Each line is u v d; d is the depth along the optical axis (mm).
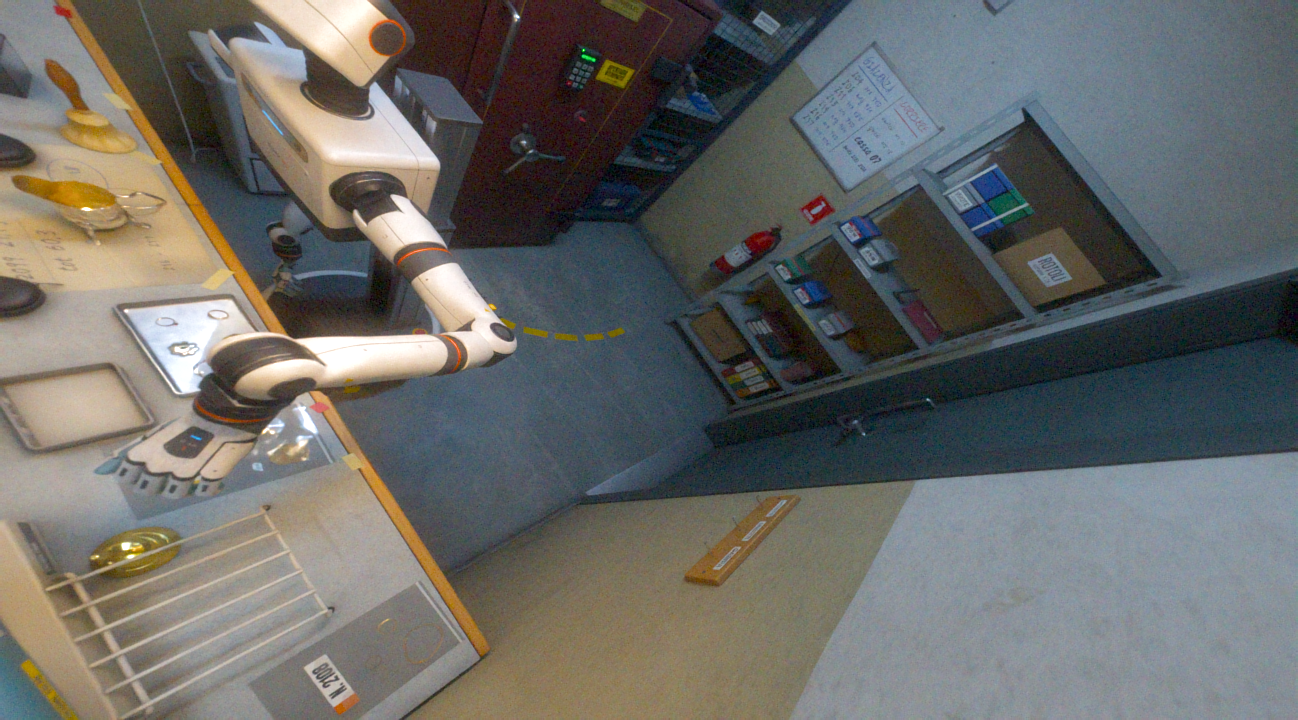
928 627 394
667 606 626
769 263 2073
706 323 2545
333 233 763
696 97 2079
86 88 730
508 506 1633
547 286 2274
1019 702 298
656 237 2958
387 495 708
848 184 2028
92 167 684
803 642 441
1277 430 459
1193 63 1286
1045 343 1260
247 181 1552
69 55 739
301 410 693
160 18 1208
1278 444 438
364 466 708
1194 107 1317
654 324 2640
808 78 1961
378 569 656
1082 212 1568
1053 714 282
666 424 2306
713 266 2549
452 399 1700
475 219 1849
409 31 534
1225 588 318
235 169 1591
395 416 1551
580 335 2248
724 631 512
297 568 562
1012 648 340
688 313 2691
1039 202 1632
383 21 496
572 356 2151
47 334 571
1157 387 952
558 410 1958
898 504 648
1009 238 1733
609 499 1540
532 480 1734
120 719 432
